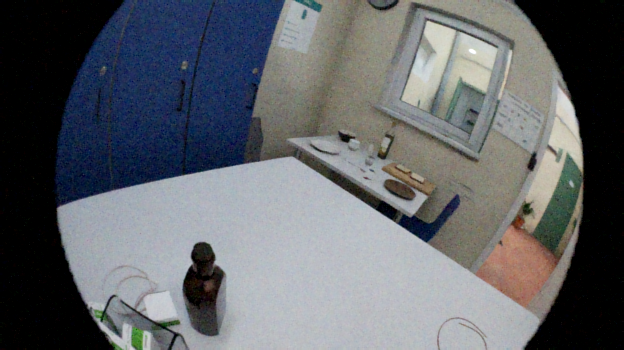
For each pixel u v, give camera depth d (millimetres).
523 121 1140
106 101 450
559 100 2514
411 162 1758
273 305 386
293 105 1837
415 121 1701
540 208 3346
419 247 679
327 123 2159
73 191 430
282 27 1344
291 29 1402
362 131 1964
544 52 802
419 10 1475
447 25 1381
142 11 380
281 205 674
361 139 1985
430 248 689
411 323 415
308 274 480
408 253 638
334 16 1606
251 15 688
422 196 1371
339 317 400
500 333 385
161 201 514
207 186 639
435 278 563
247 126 969
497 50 1197
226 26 647
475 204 1492
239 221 559
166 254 392
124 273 304
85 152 445
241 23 681
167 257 387
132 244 368
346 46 1875
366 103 1889
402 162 1804
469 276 599
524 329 375
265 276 441
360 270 532
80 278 209
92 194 516
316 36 1604
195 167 858
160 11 434
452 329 407
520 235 3310
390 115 1787
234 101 853
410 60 1637
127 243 363
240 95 860
